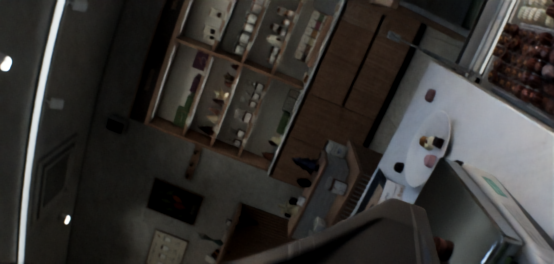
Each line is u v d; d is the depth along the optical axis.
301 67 4.397
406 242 0.102
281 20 4.238
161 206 5.011
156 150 4.771
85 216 5.121
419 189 0.910
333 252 0.091
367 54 3.998
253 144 4.698
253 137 4.670
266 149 4.714
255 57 4.373
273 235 5.102
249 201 4.958
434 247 0.102
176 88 4.503
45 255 4.471
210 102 4.548
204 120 4.618
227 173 4.843
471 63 1.087
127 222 5.121
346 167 2.832
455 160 0.772
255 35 4.071
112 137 4.733
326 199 2.849
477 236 0.451
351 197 2.636
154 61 4.128
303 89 4.155
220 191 4.924
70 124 4.055
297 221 2.901
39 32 2.761
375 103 4.110
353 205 2.664
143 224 5.121
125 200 5.012
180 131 4.486
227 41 4.323
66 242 5.176
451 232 0.510
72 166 4.444
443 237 0.523
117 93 4.552
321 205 2.866
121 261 5.343
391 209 0.110
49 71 3.155
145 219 5.094
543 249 0.398
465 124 0.814
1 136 2.730
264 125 4.620
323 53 4.007
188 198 4.960
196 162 4.786
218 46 4.295
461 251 0.470
